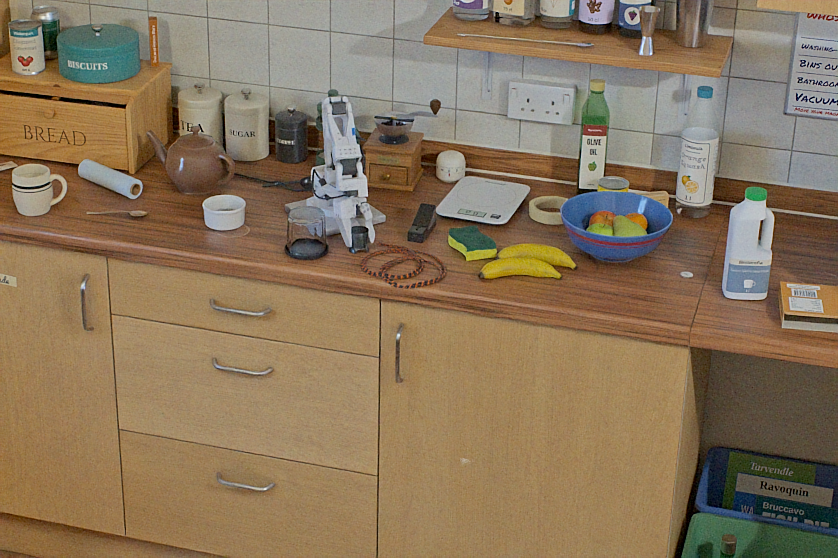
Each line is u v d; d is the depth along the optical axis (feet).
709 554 12.064
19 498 12.539
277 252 11.122
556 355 10.696
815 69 11.407
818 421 12.565
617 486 10.984
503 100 12.184
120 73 12.234
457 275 10.867
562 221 11.138
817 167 11.721
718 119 11.779
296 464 11.661
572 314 10.462
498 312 10.606
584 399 10.775
